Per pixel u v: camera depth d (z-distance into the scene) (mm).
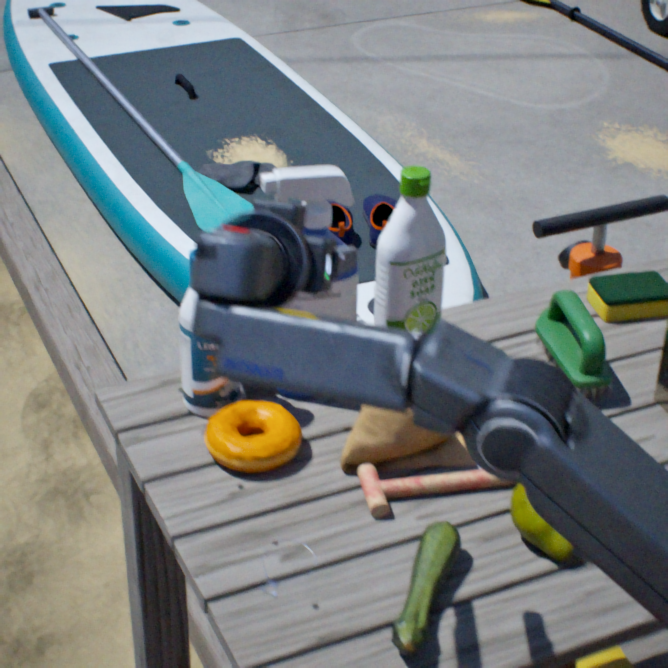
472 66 4644
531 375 759
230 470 1355
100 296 3228
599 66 4668
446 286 2995
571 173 3885
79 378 2758
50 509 2532
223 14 5097
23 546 2439
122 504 1544
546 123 4209
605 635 1161
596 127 4189
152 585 1564
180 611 1604
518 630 1164
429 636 1156
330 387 780
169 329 3101
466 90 4445
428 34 4931
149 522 1513
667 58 4753
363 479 1320
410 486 1312
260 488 1331
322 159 3571
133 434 1406
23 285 3116
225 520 1288
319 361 781
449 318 1621
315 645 1147
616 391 1490
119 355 3001
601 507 743
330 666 1124
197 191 3347
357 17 5089
